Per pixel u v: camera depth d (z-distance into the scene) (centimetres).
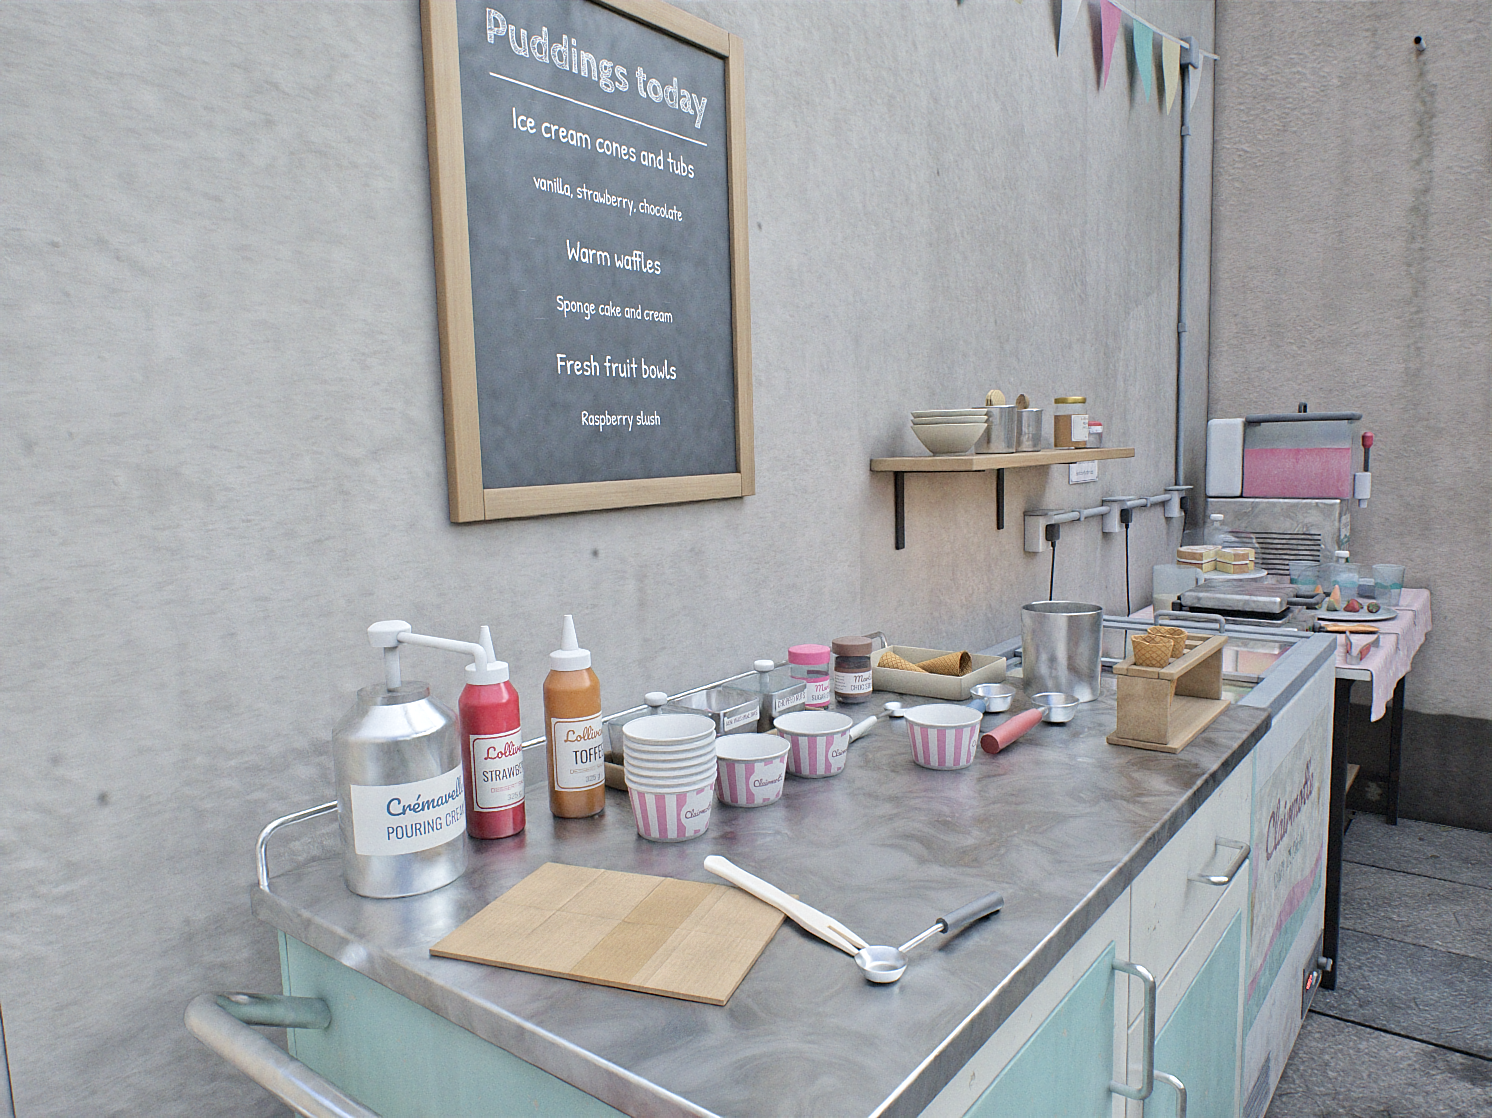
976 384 213.0
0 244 78.5
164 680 89.7
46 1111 83.9
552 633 125.0
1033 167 230.4
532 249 118.2
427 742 86.1
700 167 140.4
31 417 80.7
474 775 98.0
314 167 98.1
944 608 206.7
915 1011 67.2
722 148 143.8
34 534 81.3
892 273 184.1
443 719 88.2
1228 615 240.3
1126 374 287.5
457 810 89.4
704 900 83.5
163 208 87.6
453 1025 75.0
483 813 98.3
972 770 115.7
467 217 110.0
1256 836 160.3
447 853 88.3
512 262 116.1
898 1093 59.0
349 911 84.1
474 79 110.7
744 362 148.8
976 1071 70.8
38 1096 83.4
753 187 151.4
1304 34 326.3
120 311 85.4
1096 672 143.7
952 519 207.5
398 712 86.2
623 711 124.5
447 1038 75.6
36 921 82.7
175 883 91.3
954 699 146.4
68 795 84.2
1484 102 300.1
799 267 161.6
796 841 96.5
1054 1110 82.7
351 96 100.7
